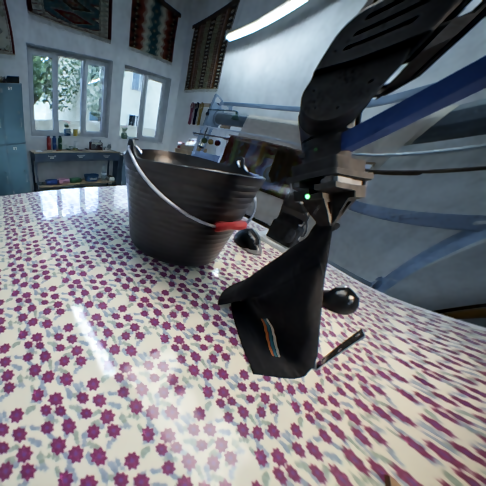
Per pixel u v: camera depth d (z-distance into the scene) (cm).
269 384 24.0
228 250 55.8
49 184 336.5
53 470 15.6
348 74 14.4
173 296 38.1
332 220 21.6
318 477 15.6
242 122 251.0
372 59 13.7
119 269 43.7
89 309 33.7
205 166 55.5
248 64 242.8
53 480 14.9
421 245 161.8
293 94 211.7
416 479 16.7
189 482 15.3
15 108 236.7
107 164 401.4
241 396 22.9
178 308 35.6
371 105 152.8
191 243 40.8
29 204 72.0
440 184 150.3
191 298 38.0
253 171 234.9
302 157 22.3
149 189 37.1
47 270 41.2
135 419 20.6
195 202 34.3
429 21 12.1
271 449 17.4
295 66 201.3
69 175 374.9
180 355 27.9
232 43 249.7
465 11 139.5
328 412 20.3
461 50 140.5
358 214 191.7
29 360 25.2
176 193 34.4
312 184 23.6
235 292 35.5
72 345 27.9
